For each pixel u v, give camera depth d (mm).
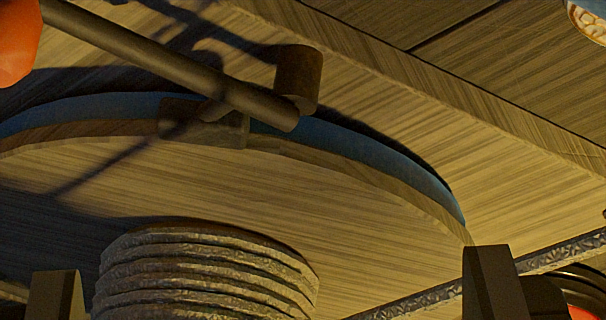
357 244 821
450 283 586
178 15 715
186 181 779
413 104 761
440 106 760
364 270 852
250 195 784
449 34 737
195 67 687
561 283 944
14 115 829
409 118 775
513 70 757
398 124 782
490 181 825
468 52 748
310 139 764
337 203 779
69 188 806
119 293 824
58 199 820
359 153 774
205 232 813
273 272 820
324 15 731
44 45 756
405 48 752
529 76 760
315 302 857
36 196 821
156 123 747
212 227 822
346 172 754
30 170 792
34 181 804
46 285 245
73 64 770
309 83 718
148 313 800
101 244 868
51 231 861
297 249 838
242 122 722
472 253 247
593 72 748
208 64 752
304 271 838
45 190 812
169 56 681
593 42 724
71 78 783
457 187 837
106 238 859
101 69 771
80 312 250
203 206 804
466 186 834
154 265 811
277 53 734
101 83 784
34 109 797
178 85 775
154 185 788
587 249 531
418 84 752
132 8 715
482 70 761
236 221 815
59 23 656
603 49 729
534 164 801
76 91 795
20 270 922
